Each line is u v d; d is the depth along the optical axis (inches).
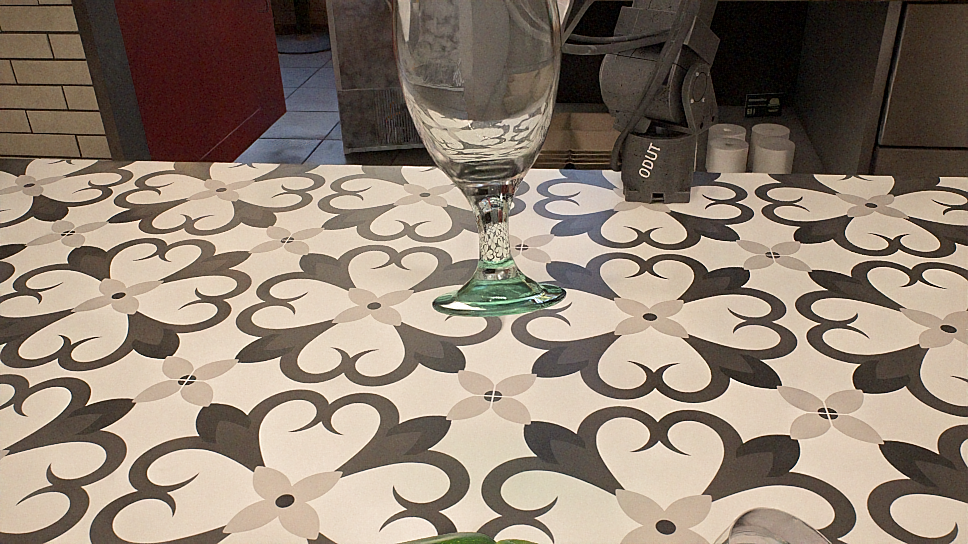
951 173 56.20
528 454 17.87
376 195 29.72
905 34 52.45
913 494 16.56
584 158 64.39
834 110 64.29
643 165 27.91
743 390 19.55
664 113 26.01
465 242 26.41
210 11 107.94
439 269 24.96
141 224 28.22
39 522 16.58
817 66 70.40
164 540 16.08
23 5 82.04
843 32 62.70
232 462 17.92
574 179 30.44
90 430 18.98
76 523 16.53
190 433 18.79
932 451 17.60
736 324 21.95
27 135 88.79
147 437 18.71
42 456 18.26
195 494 17.13
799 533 14.54
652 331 21.78
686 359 20.68
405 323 22.45
